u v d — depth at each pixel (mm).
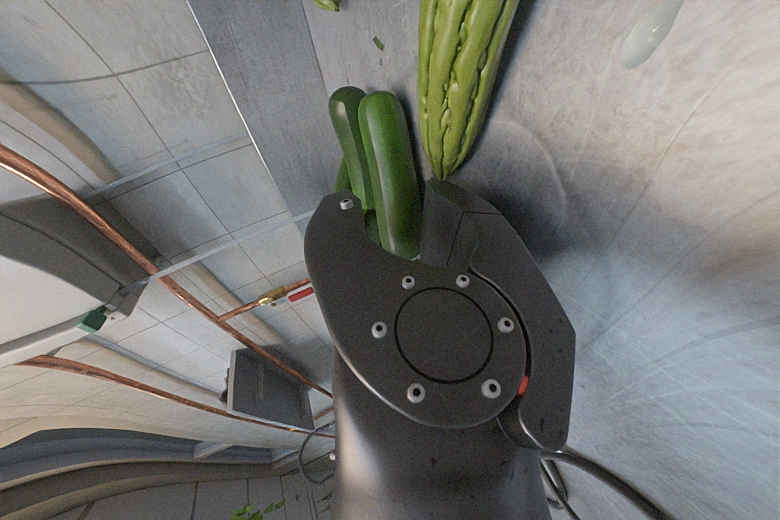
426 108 88
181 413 678
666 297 56
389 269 63
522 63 70
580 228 78
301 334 717
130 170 282
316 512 2018
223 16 230
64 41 192
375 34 145
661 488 75
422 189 189
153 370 516
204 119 297
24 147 217
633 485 86
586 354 95
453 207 91
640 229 58
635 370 72
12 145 214
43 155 226
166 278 368
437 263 125
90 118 228
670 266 53
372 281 61
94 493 744
